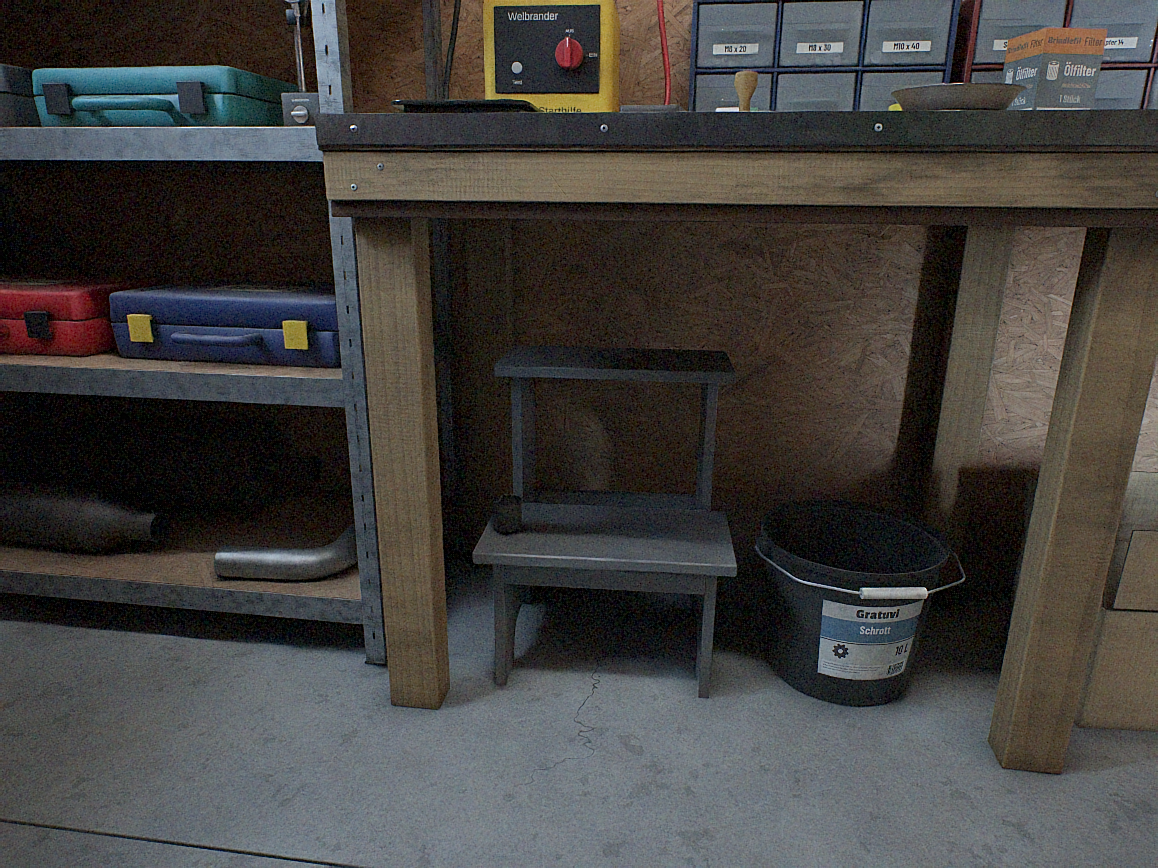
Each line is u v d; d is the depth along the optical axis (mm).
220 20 1484
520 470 1351
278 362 1252
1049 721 1057
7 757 1093
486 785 1050
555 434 1629
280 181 1558
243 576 1344
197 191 1589
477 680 1278
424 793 1035
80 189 1624
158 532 1450
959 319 1385
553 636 1408
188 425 1608
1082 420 937
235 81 1148
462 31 1427
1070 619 1011
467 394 1632
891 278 1444
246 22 1478
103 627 1423
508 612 1259
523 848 949
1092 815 1009
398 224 989
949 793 1044
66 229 1655
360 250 1006
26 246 1680
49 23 1533
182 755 1100
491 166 912
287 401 1202
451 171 921
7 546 1472
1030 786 1058
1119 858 943
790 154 862
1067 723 1054
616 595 1555
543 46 1153
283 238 1591
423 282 1034
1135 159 815
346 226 1105
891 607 1146
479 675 1291
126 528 1408
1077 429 941
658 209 909
